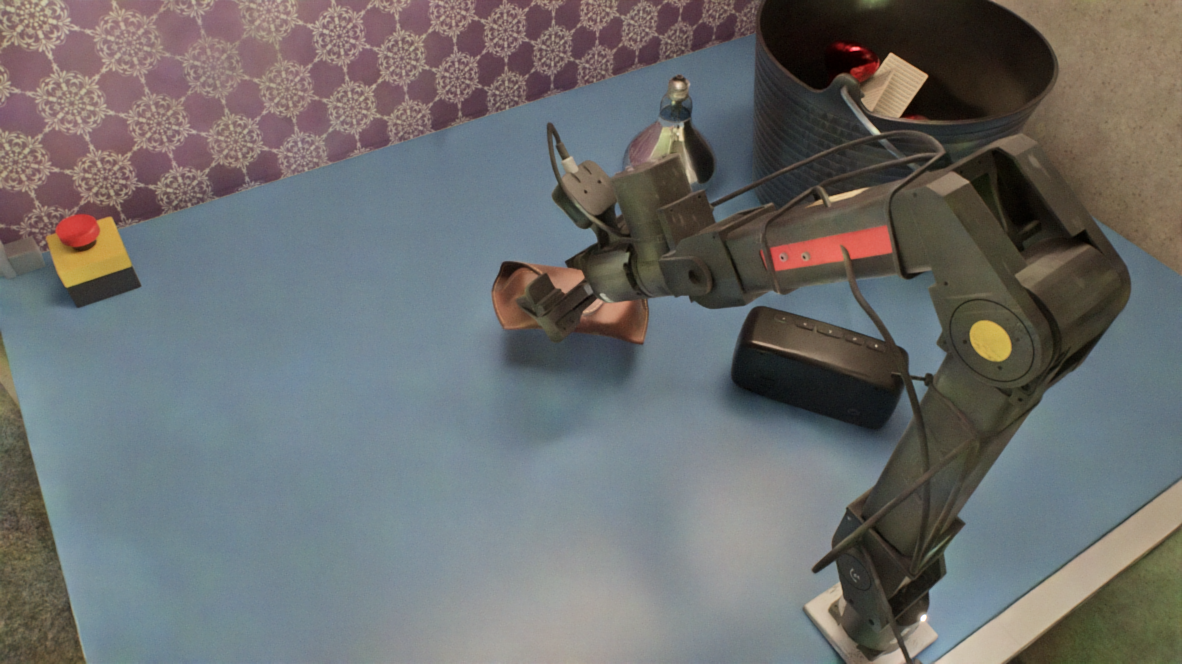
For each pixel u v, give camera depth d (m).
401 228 1.063
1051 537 0.816
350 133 1.128
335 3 1.002
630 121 1.235
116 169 0.991
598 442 0.865
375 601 0.745
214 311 0.959
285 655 0.711
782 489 0.838
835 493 0.838
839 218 0.536
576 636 0.732
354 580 0.757
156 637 0.716
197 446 0.841
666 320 0.980
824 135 0.928
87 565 0.755
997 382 0.470
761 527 0.809
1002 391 0.492
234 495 0.807
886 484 0.607
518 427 0.873
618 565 0.777
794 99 0.930
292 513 0.797
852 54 1.086
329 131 1.109
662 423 0.884
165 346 0.922
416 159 1.155
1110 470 0.870
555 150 1.182
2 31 0.840
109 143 0.967
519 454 0.851
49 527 1.775
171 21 0.918
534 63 1.215
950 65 1.110
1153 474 0.869
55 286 0.973
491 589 0.757
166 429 0.852
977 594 0.774
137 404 0.871
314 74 1.046
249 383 0.895
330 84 1.066
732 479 0.843
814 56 1.142
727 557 0.787
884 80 1.092
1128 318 1.015
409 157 1.157
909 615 0.686
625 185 0.710
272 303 0.970
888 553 0.623
